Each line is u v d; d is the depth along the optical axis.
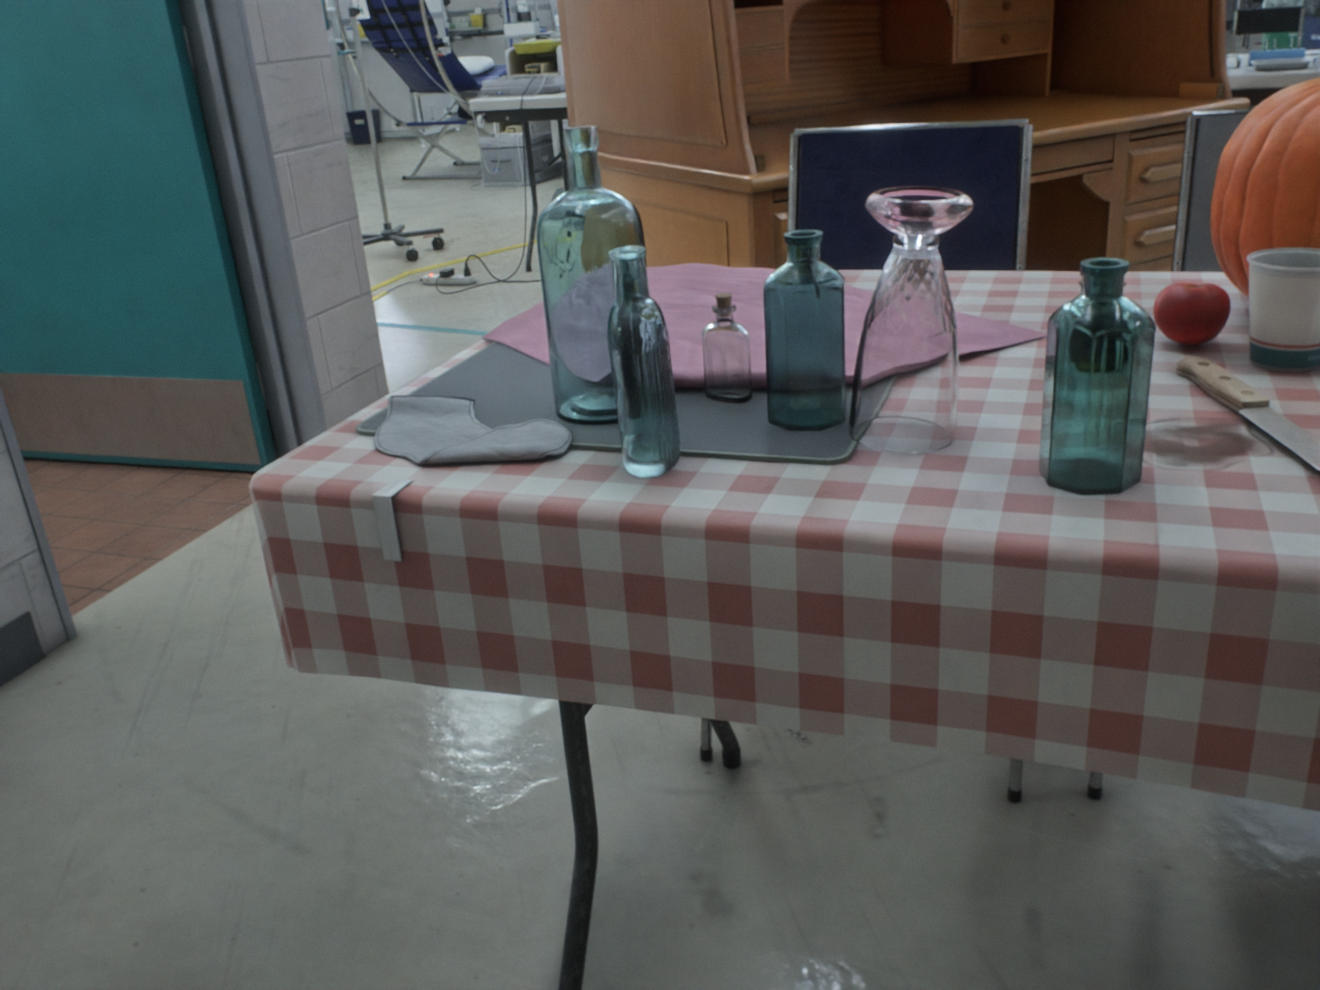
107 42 2.667
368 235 5.737
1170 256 2.745
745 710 0.838
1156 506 0.762
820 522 0.777
